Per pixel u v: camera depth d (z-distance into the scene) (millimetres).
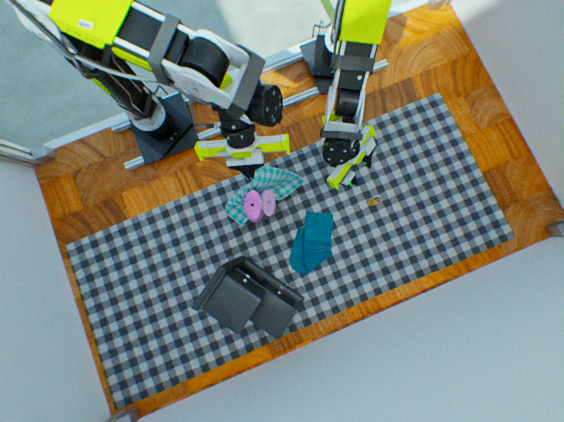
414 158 753
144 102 575
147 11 302
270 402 509
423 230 729
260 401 527
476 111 770
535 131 724
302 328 701
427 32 800
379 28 389
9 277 577
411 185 744
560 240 680
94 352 696
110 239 730
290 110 773
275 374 609
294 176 703
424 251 722
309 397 475
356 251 723
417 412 350
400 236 727
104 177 751
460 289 643
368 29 391
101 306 708
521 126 755
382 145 758
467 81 781
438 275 715
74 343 661
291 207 738
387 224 731
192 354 693
